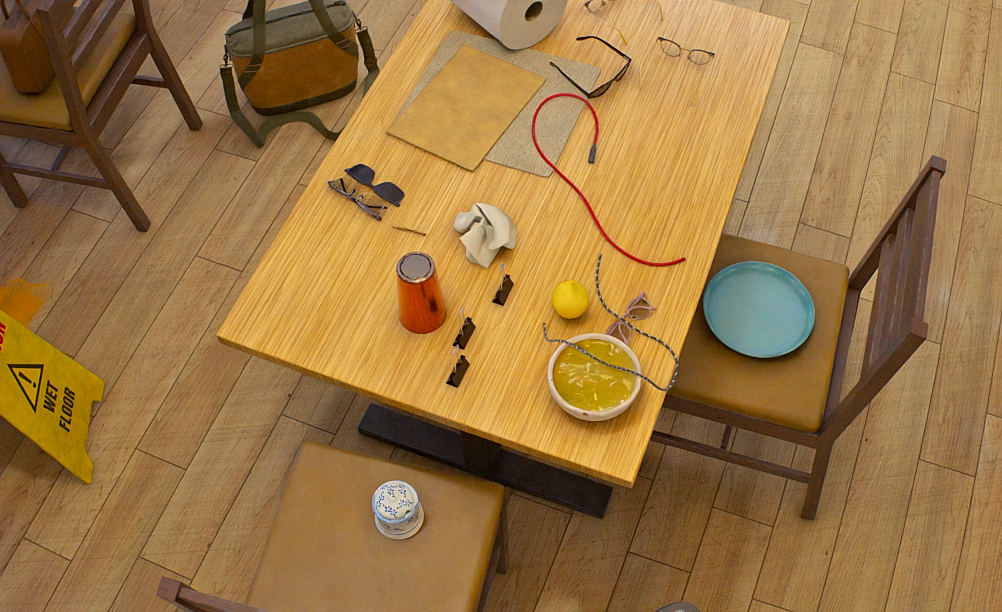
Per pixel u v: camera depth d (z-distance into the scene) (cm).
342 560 199.9
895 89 327.2
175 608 240.7
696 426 265.2
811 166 310.0
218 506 254.8
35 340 247.1
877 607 238.7
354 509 205.5
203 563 246.8
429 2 240.4
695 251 201.9
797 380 219.6
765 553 247.0
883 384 194.1
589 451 180.0
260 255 294.9
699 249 202.2
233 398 270.8
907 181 307.0
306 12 303.8
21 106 265.9
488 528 203.5
